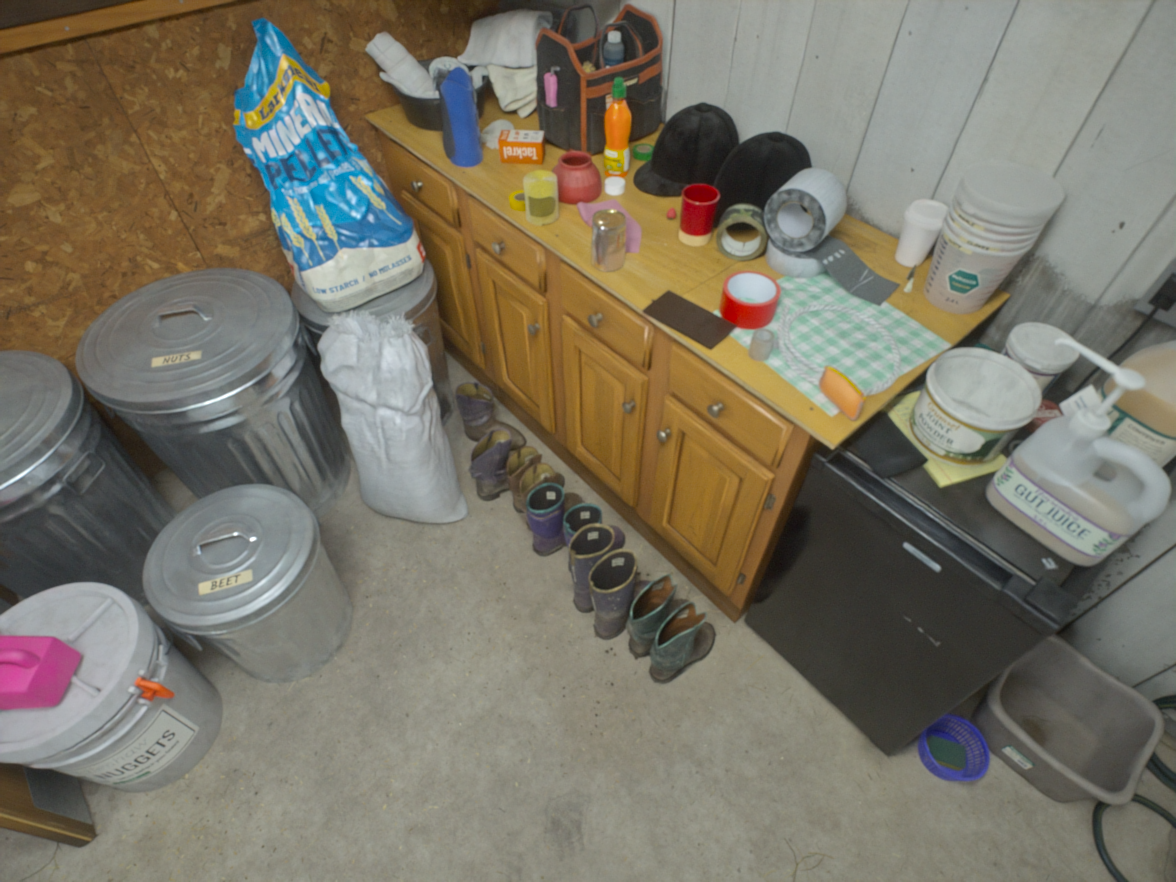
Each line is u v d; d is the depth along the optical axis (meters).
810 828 1.535
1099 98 1.127
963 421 1.124
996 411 1.245
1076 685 1.639
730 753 1.639
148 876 1.472
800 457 1.259
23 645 1.228
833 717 1.695
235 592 1.435
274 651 1.601
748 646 1.816
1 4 1.291
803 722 1.687
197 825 1.536
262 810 1.557
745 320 1.305
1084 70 1.118
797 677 1.761
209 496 1.610
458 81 1.656
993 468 1.202
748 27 1.551
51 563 1.610
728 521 1.570
